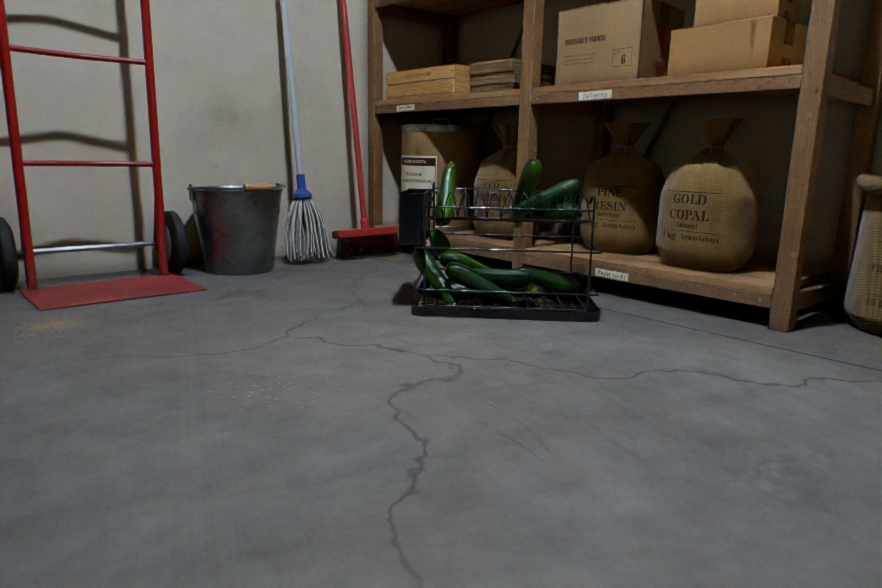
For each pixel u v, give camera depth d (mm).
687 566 615
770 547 648
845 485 777
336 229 2569
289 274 2055
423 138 2404
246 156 2263
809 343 1391
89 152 1930
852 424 960
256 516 683
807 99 1381
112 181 1986
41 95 1823
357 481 761
